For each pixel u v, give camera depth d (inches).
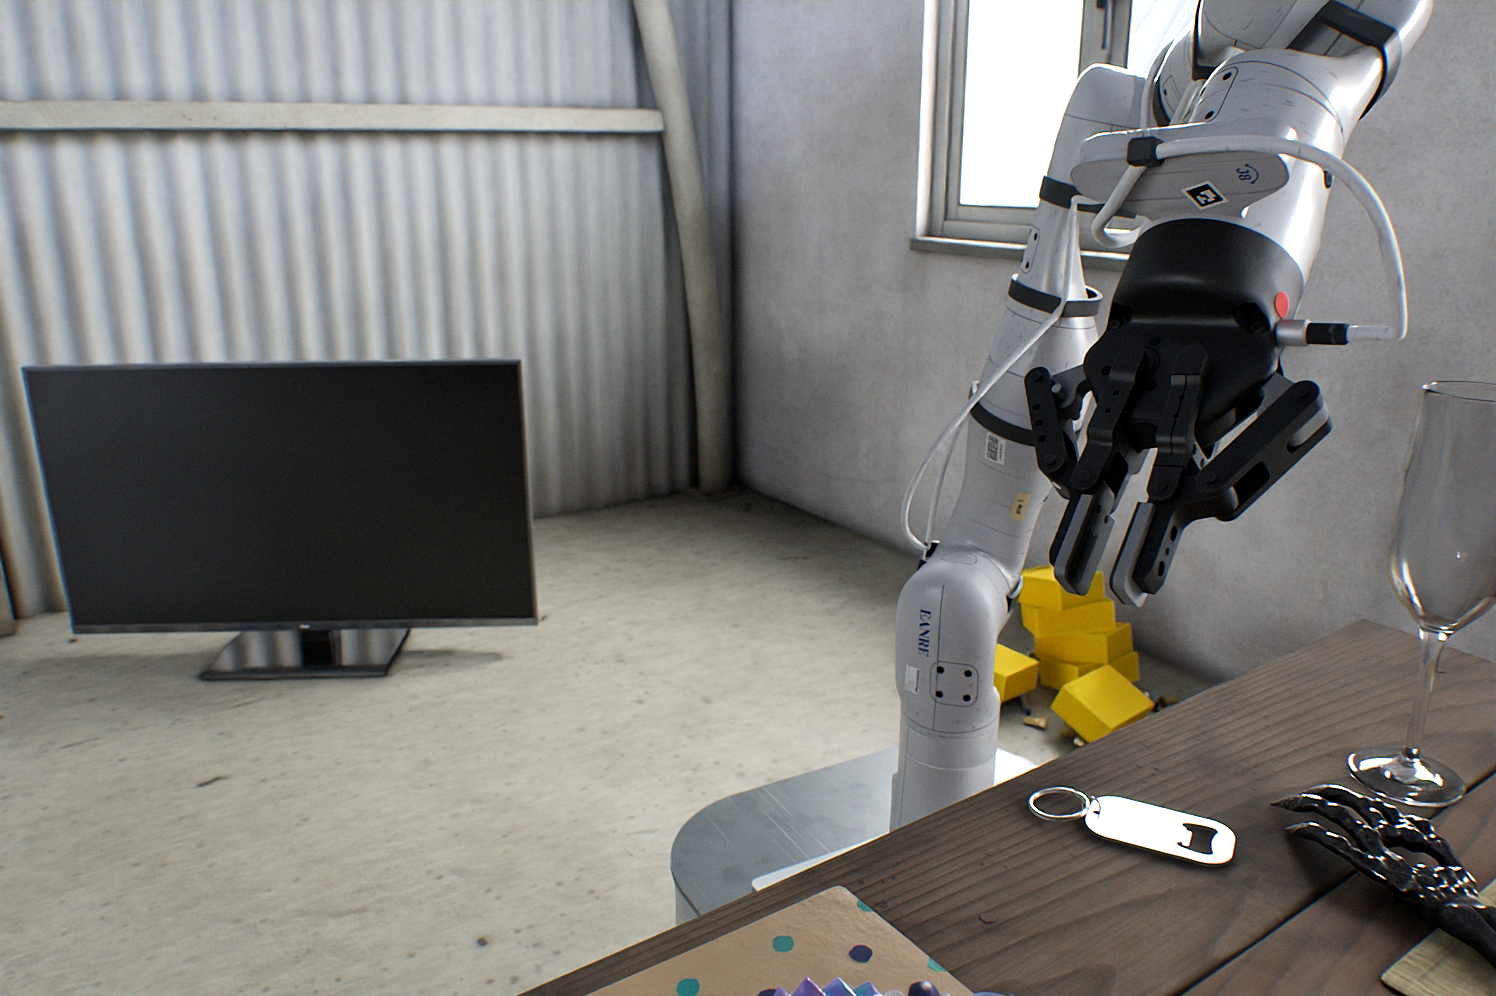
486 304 113.03
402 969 54.39
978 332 99.04
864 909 19.32
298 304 102.57
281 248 100.95
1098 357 19.13
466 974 54.11
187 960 54.76
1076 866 20.54
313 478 84.14
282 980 53.52
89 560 85.01
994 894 19.76
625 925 57.72
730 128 124.47
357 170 102.63
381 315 107.82
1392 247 15.56
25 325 90.89
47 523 94.90
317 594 86.94
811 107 112.86
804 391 122.13
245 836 65.04
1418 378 68.44
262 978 53.63
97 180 90.92
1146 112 27.69
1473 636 68.22
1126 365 18.28
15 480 93.23
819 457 121.90
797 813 47.13
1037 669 80.37
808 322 119.42
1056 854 20.90
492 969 54.47
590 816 67.36
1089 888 19.91
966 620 37.42
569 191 115.81
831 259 114.38
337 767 72.60
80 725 77.63
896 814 41.90
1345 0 19.72
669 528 119.71
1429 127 65.35
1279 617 79.21
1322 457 74.54
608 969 17.92
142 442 82.52
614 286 120.81
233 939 56.33
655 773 72.12
